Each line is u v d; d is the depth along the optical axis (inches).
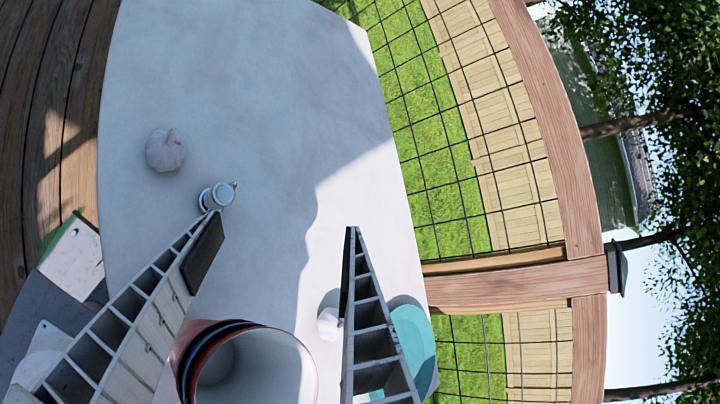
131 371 1.97
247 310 13.08
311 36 21.19
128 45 10.26
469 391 128.54
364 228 21.15
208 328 6.99
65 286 21.99
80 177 26.02
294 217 16.60
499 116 181.88
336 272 18.15
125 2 9.96
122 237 9.39
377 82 27.43
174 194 11.55
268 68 17.20
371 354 3.03
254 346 8.78
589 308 19.22
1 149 17.04
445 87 193.08
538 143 164.21
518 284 23.77
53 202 22.75
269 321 13.83
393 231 23.89
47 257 20.86
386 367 2.45
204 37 13.80
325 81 21.32
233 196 11.66
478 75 188.31
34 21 18.97
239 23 15.89
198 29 13.52
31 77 20.09
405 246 24.81
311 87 19.97
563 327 156.26
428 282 30.27
